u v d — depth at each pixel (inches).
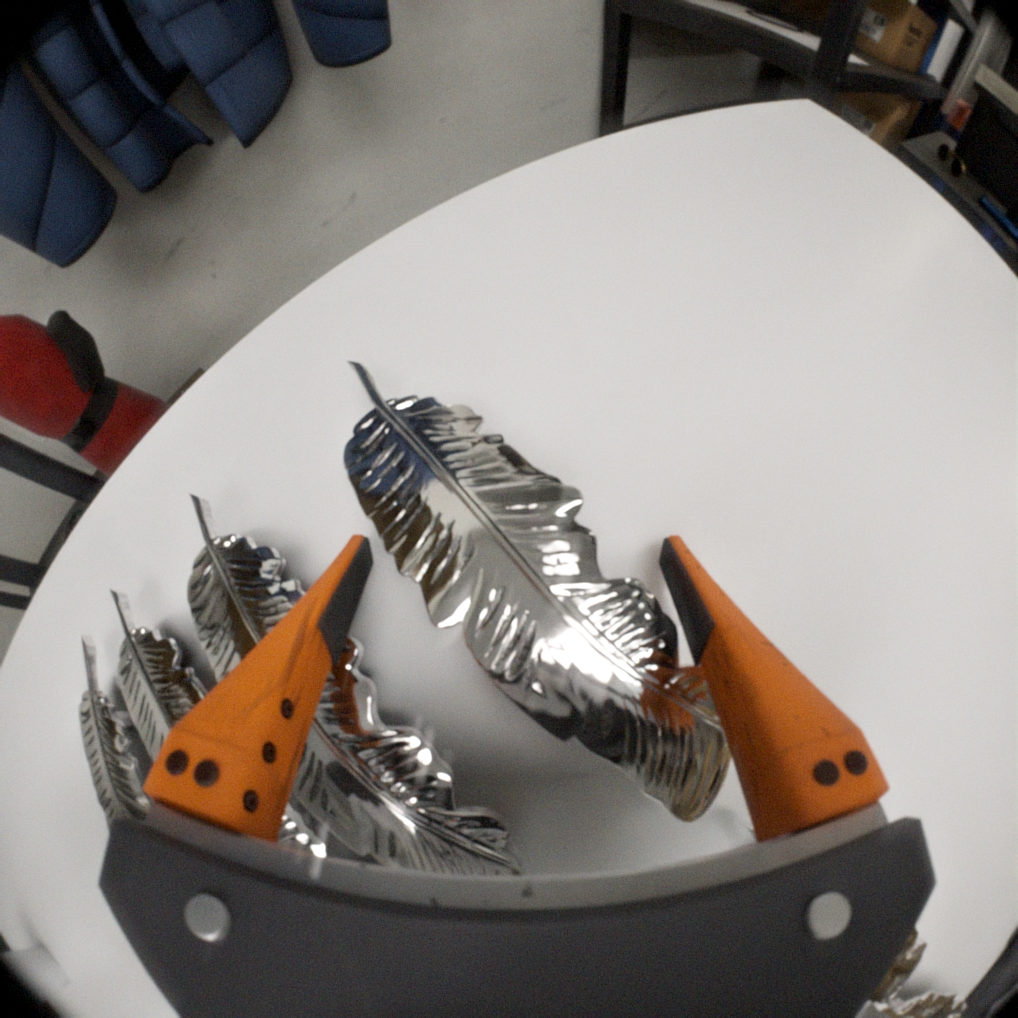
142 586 4.91
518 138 23.61
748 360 5.14
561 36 16.57
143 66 5.72
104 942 2.83
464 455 4.10
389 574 4.74
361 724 3.49
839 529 4.50
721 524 4.63
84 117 4.39
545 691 3.52
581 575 3.70
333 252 23.25
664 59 21.20
